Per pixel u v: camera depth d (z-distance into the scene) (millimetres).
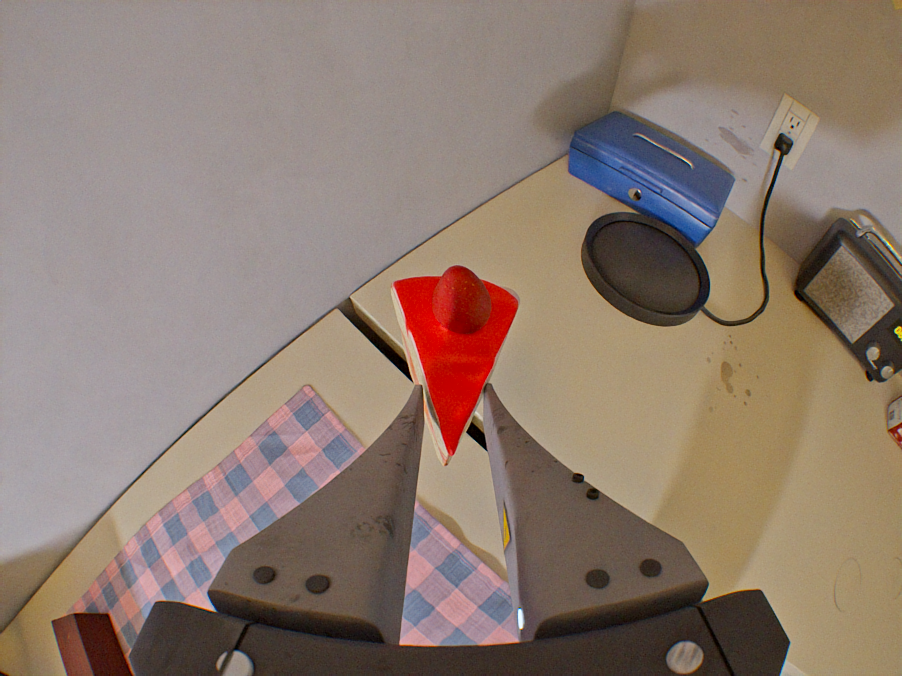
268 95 206
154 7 99
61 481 201
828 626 195
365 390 360
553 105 474
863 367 383
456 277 131
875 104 220
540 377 373
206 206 225
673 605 52
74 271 157
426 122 339
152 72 129
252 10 149
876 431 322
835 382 370
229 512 285
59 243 137
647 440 338
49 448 181
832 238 345
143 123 147
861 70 208
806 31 240
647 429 344
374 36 229
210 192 221
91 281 173
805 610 216
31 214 109
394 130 317
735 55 361
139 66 119
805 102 320
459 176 438
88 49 85
